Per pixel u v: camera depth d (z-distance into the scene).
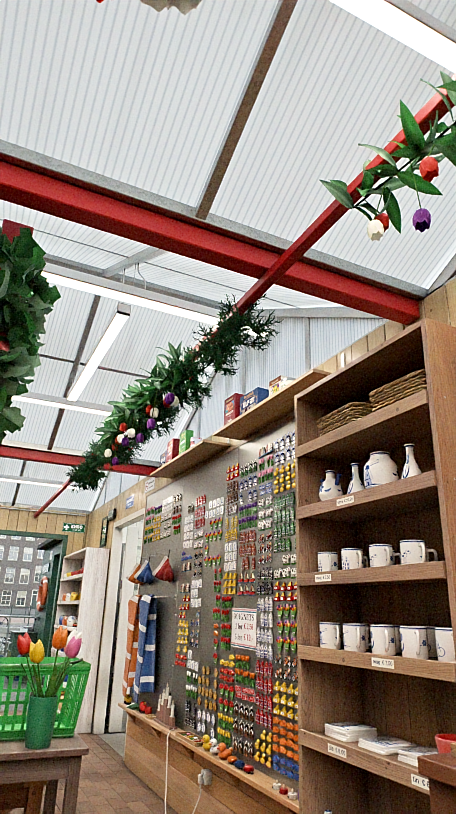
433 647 1.770
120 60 1.533
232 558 3.370
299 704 2.025
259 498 3.201
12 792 1.921
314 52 1.603
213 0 1.474
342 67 1.644
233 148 1.714
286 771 2.494
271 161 1.806
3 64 1.493
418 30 1.394
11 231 1.864
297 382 2.683
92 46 1.499
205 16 1.496
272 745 2.641
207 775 3.102
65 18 1.446
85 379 3.576
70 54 1.503
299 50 1.593
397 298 2.230
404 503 1.937
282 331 3.447
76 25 1.460
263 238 1.960
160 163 1.749
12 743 1.623
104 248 2.763
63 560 7.283
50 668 1.734
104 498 7.090
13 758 1.520
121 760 4.583
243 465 3.470
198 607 3.707
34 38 1.464
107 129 1.652
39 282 1.816
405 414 1.837
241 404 3.320
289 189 1.885
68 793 1.560
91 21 1.460
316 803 1.932
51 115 1.600
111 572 6.041
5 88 1.533
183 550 4.140
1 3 1.401
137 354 4.143
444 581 1.847
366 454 2.303
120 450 3.593
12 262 1.632
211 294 3.597
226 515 3.544
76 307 3.765
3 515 7.158
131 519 5.642
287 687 2.615
